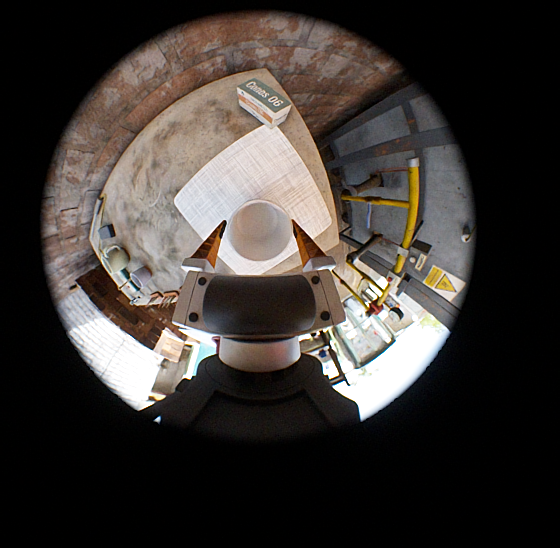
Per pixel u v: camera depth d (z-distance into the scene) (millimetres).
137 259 225
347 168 561
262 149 171
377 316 2994
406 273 268
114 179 138
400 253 162
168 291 271
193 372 987
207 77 87
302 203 208
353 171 523
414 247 110
